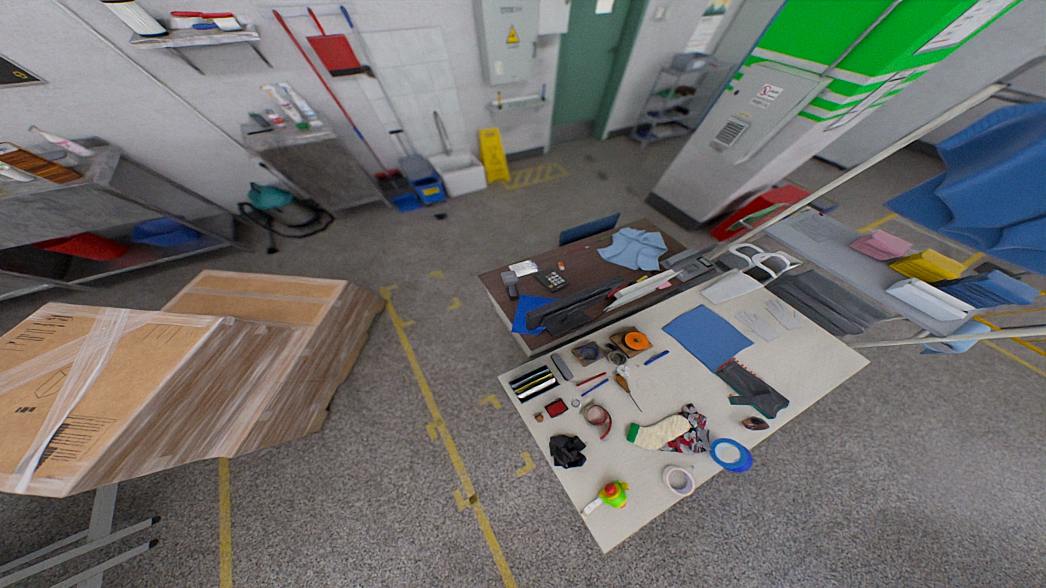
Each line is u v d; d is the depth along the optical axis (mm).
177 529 1198
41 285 1730
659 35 2382
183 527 1202
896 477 1355
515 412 1503
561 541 1196
